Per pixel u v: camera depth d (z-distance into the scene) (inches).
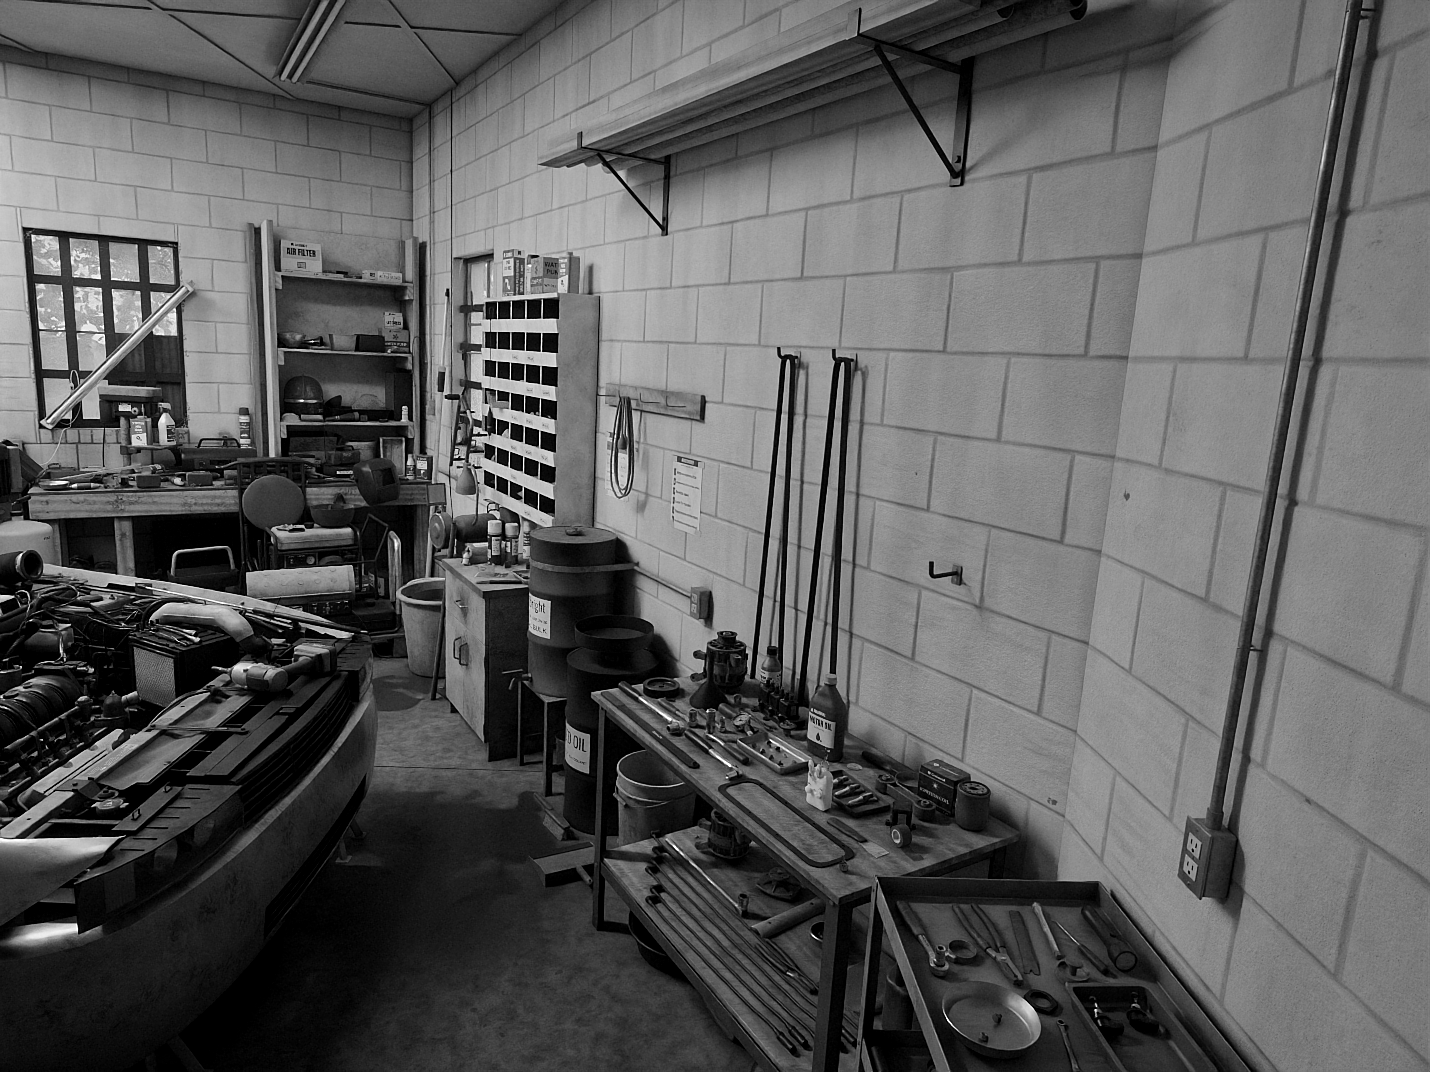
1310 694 49.50
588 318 153.01
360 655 122.87
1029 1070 52.81
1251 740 54.26
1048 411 77.94
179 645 113.13
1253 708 54.21
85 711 102.85
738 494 120.24
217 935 82.07
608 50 145.98
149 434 220.39
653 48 133.40
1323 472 49.32
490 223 199.72
